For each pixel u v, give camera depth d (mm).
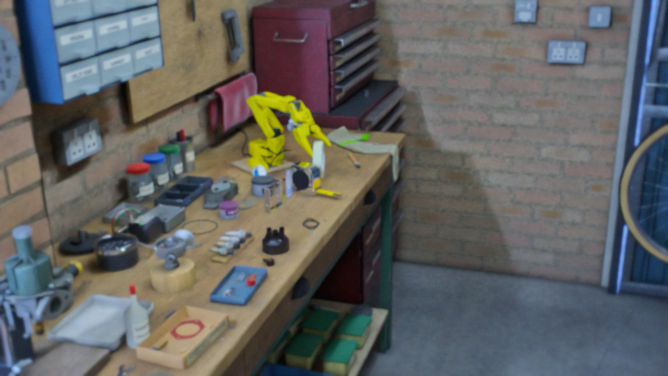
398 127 3340
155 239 1955
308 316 2980
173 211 2036
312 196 2225
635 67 3124
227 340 1490
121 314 1588
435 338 3161
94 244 1799
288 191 2249
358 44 3079
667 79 3149
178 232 1733
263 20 2858
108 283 1728
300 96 2917
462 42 3376
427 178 3647
